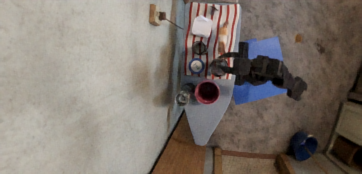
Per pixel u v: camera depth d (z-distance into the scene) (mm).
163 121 971
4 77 132
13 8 131
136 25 500
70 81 263
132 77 519
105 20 342
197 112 946
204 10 807
